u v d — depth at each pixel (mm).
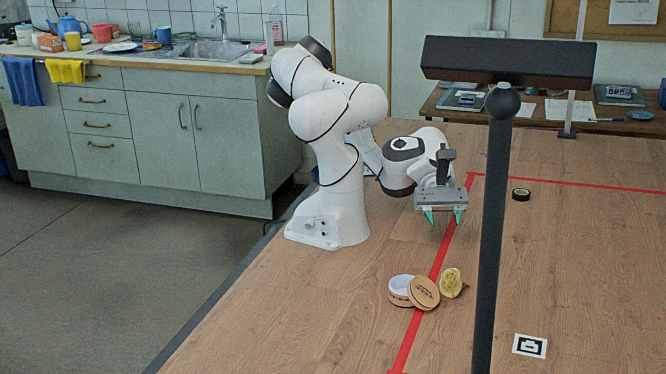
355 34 3556
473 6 3294
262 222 3615
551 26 3203
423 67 487
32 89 3586
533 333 1283
